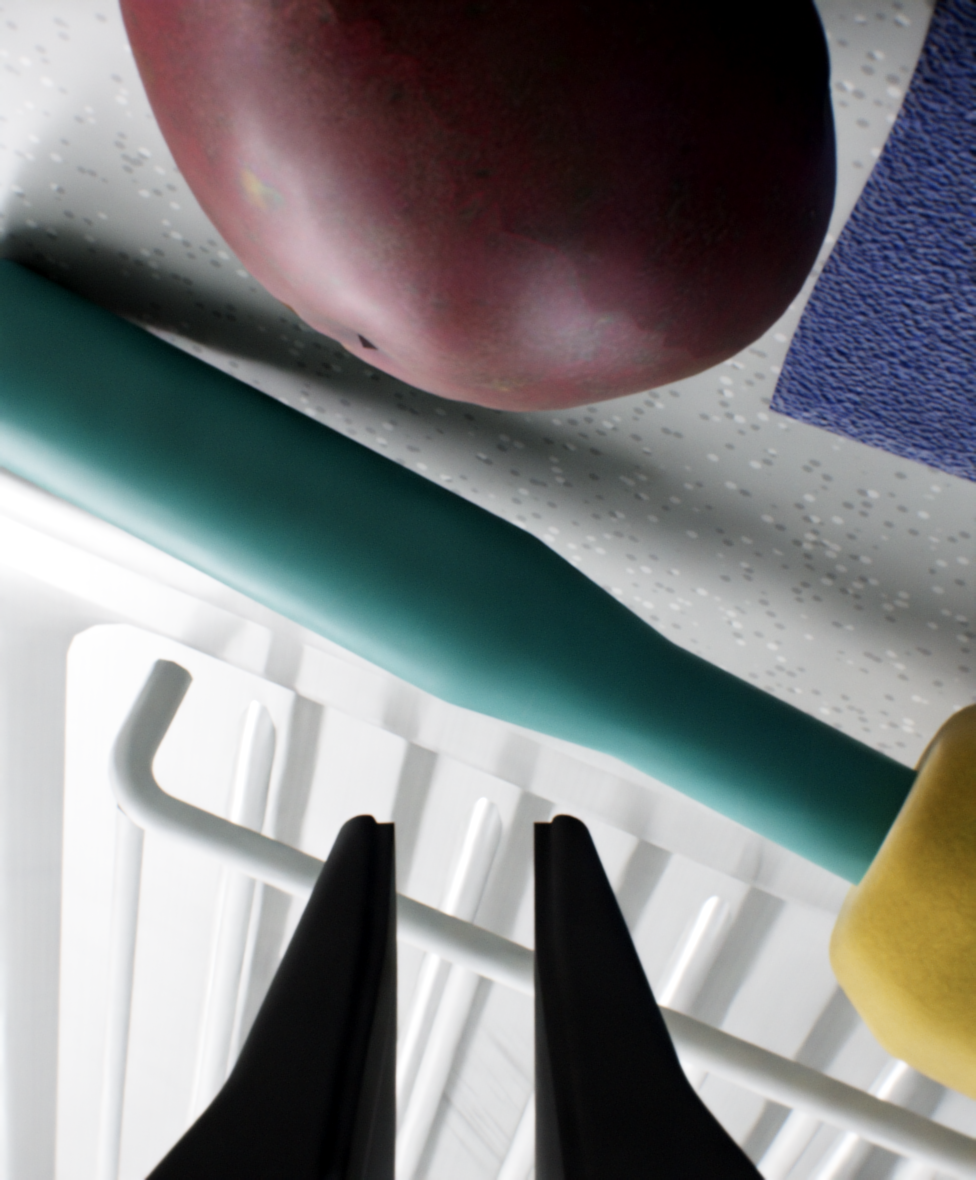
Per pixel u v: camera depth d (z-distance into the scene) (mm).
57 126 476
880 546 484
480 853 629
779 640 517
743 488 485
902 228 418
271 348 504
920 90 395
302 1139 168
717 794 491
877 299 432
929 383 443
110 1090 725
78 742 666
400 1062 738
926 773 480
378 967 183
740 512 491
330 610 493
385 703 583
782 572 500
